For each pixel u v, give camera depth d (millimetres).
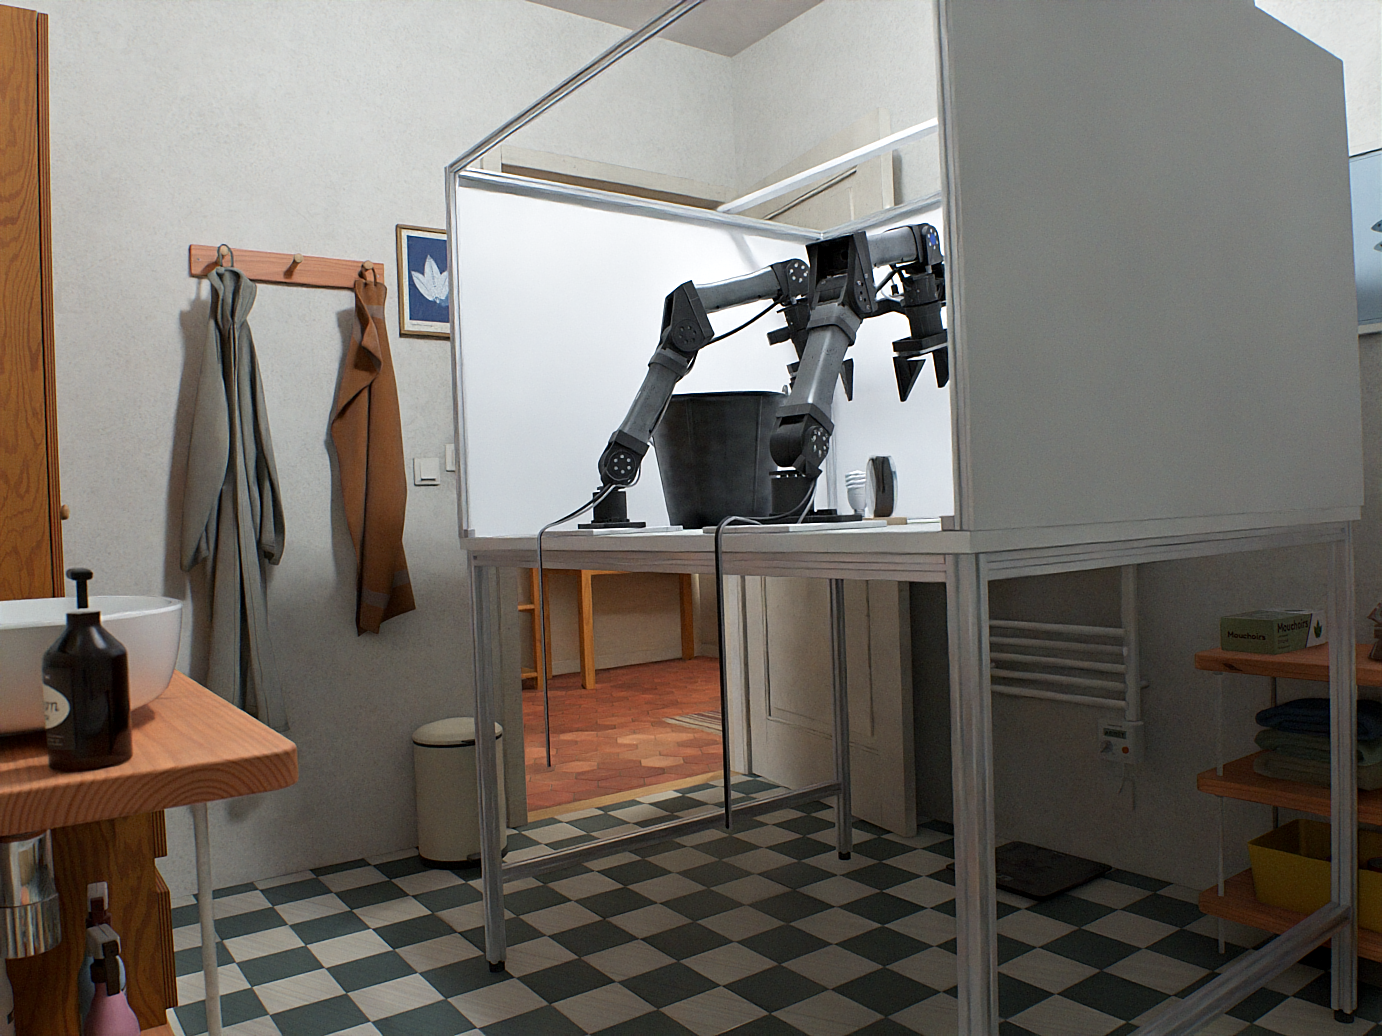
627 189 3475
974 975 1124
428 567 3036
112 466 2551
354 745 2901
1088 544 1250
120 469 2561
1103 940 2159
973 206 1100
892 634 2909
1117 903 2356
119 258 2562
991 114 1122
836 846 2764
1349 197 1726
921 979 2024
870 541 1212
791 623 3419
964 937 1135
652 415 1860
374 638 2939
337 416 2830
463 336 2128
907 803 2892
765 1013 1913
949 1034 1802
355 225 2917
